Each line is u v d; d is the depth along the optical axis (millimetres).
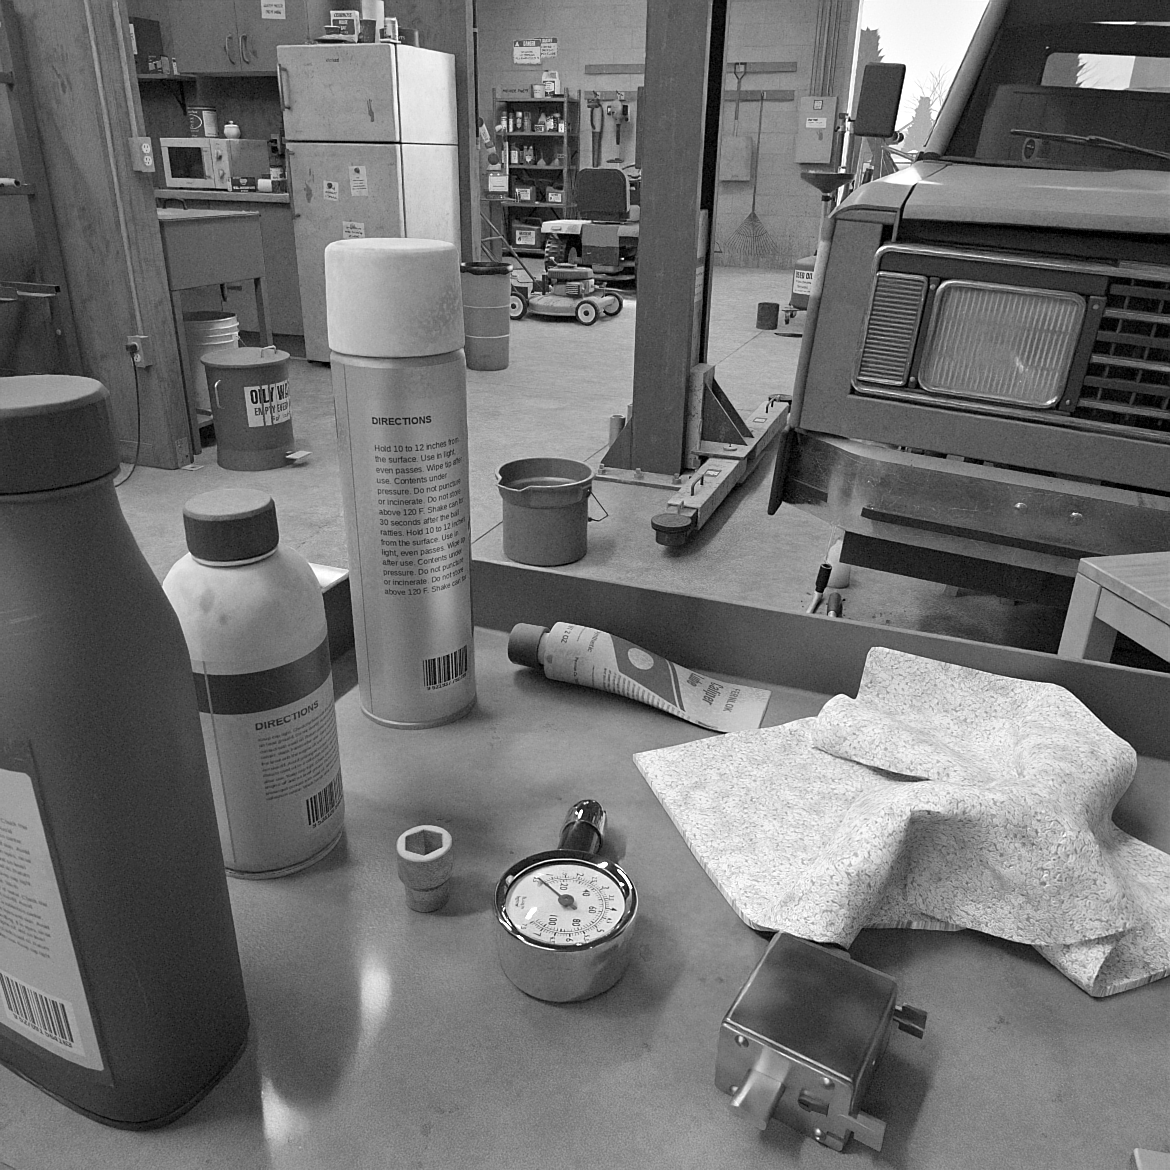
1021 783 386
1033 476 1536
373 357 447
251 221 3958
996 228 1519
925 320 1545
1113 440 1497
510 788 477
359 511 481
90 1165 297
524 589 611
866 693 547
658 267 3416
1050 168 2471
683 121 3209
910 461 1573
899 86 2641
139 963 283
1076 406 1511
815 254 7731
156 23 5744
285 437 3746
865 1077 308
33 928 277
